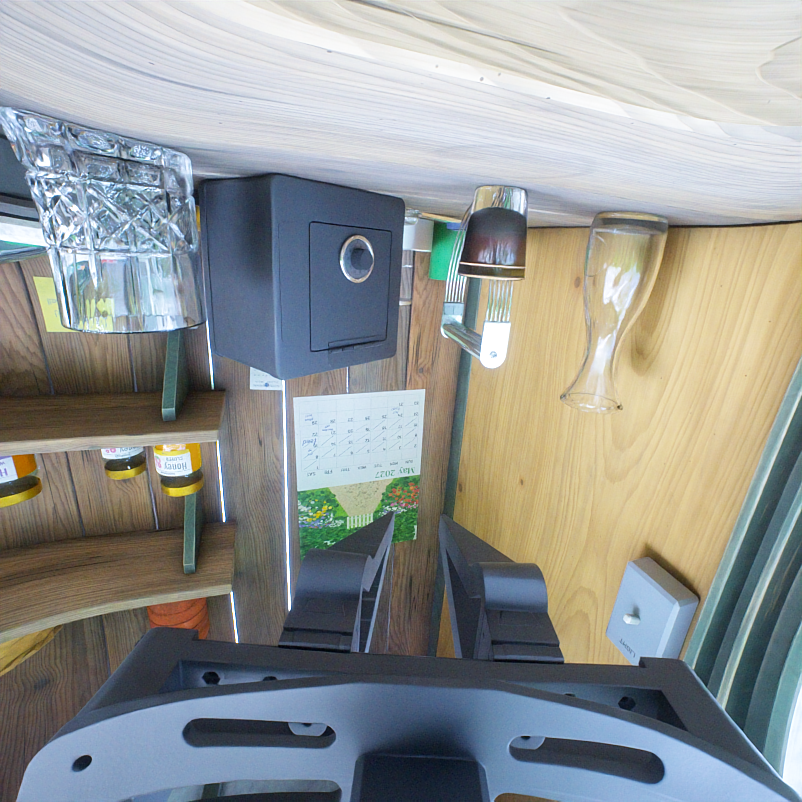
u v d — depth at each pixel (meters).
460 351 0.941
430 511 1.063
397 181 0.311
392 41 0.101
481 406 0.871
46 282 0.661
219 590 0.725
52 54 0.136
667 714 0.104
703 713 0.102
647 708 0.107
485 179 0.273
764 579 0.354
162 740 0.091
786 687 0.355
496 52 0.109
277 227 0.317
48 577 0.713
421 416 0.963
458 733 0.091
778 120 0.145
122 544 0.796
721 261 0.405
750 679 0.395
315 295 0.360
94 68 0.136
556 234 0.634
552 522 0.671
